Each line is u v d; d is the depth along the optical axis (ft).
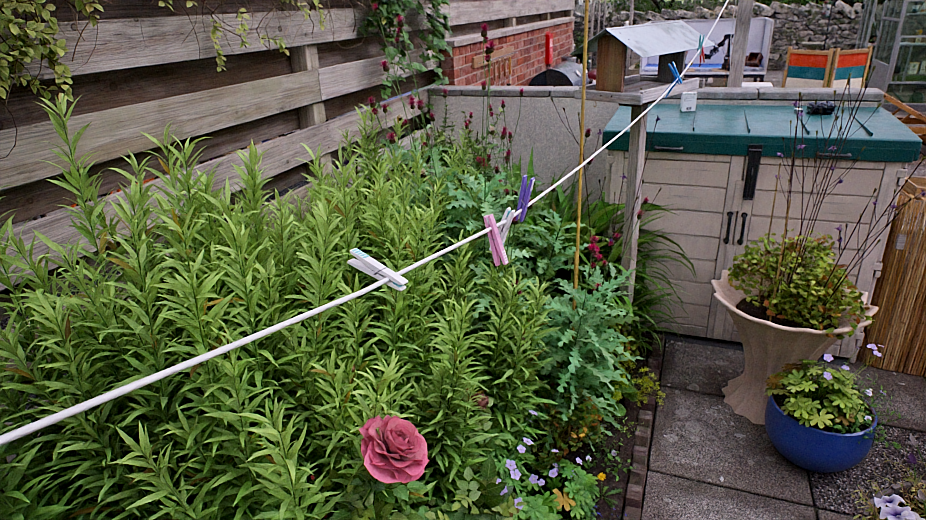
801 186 8.503
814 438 7.326
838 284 8.142
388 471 3.703
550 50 21.141
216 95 7.503
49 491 4.278
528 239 8.339
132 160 4.781
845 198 8.956
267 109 8.417
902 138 8.391
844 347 9.790
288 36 8.669
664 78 8.790
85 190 4.154
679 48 7.729
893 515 4.886
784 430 7.608
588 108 12.172
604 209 9.848
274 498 3.909
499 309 6.349
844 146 8.637
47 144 5.612
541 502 6.051
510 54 16.697
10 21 4.800
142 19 6.409
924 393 9.143
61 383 3.676
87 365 3.809
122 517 3.973
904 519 4.765
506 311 6.073
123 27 6.211
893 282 9.381
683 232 10.039
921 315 9.186
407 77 13.128
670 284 10.213
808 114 9.991
